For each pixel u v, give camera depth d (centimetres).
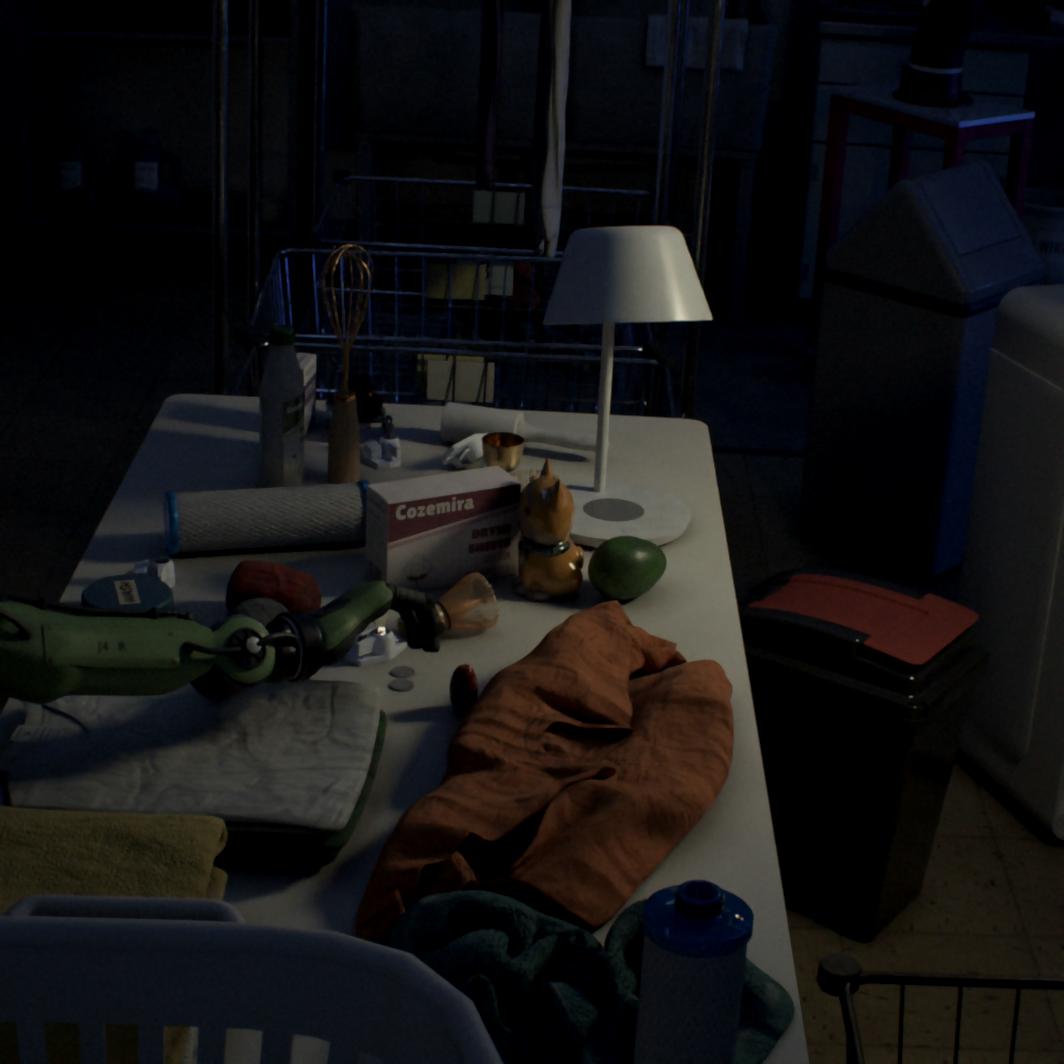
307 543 247.7
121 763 190.6
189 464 271.2
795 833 335.1
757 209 677.0
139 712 200.4
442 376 367.2
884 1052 306.6
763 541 480.0
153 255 668.7
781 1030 165.5
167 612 190.7
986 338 449.0
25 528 466.3
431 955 165.6
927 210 440.3
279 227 644.7
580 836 183.1
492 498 239.2
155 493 261.8
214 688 192.9
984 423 366.8
